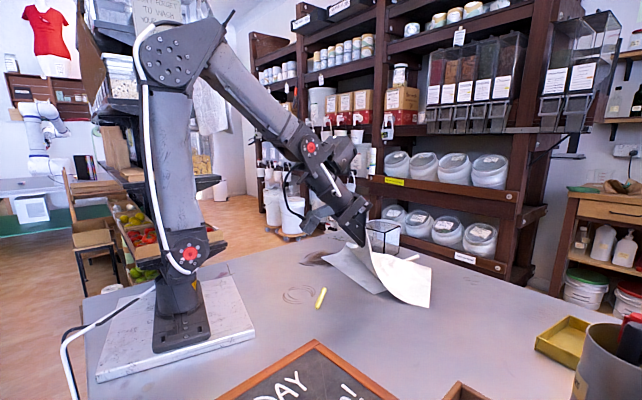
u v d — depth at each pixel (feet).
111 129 6.649
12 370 5.171
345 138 1.967
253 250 10.561
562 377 1.228
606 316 1.637
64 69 13.250
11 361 5.380
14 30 12.626
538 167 7.067
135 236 5.296
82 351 5.620
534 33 5.553
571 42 6.355
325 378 1.206
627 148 6.043
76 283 8.253
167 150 1.342
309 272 2.193
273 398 1.113
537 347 1.374
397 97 8.035
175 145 1.357
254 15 16.152
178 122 1.343
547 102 5.303
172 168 1.369
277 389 1.153
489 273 6.868
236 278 2.108
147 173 1.269
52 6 13.189
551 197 7.260
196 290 1.585
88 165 11.691
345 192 1.996
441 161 7.517
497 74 5.859
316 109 10.799
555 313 1.668
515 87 5.850
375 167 9.070
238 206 17.275
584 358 0.951
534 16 5.512
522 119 5.924
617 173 6.298
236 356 1.358
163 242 1.367
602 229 5.696
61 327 6.337
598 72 4.872
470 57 6.165
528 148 5.954
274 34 15.140
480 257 6.948
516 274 7.312
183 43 1.250
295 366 1.270
